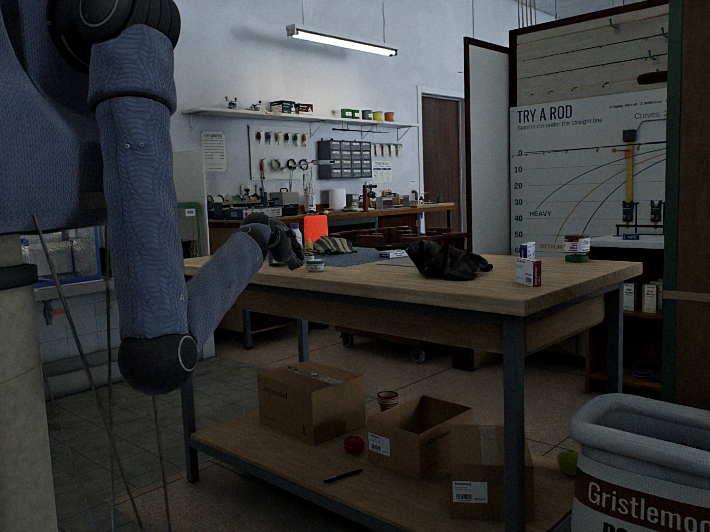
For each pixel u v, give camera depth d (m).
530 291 1.426
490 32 7.690
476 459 1.718
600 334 3.348
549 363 3.833
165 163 0.996
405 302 1.597
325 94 5.713
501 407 3.116
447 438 2.038
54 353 4.055
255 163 5.149
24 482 0.973
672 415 1.398
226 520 2.142
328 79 5.731
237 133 5.027
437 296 1.477
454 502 1.712
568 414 2.990
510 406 1.422
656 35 3.214
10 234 0.964
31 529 0.985
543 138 3.732
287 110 5.137
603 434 1.258
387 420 2.152
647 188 3.365
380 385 3.532
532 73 3.751
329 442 2.268
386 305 1.642
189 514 2.192
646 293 3.072
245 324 4.423
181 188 4.319
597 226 3.571
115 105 0.969
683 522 1.184
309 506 2.215
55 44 1.040
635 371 3.209
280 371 2.481
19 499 0.967
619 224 3.330
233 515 2.174
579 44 3.542
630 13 3.341
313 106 5.613
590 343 3.256
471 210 3.625
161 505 2.263
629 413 1.452
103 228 4.249
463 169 7.508
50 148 0.929
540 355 3.916
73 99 1.075
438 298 1.476
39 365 1.000
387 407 2.391
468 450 1.777
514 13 8.085
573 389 3.342
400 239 4.057
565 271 1.715
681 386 1.486
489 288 1.487
